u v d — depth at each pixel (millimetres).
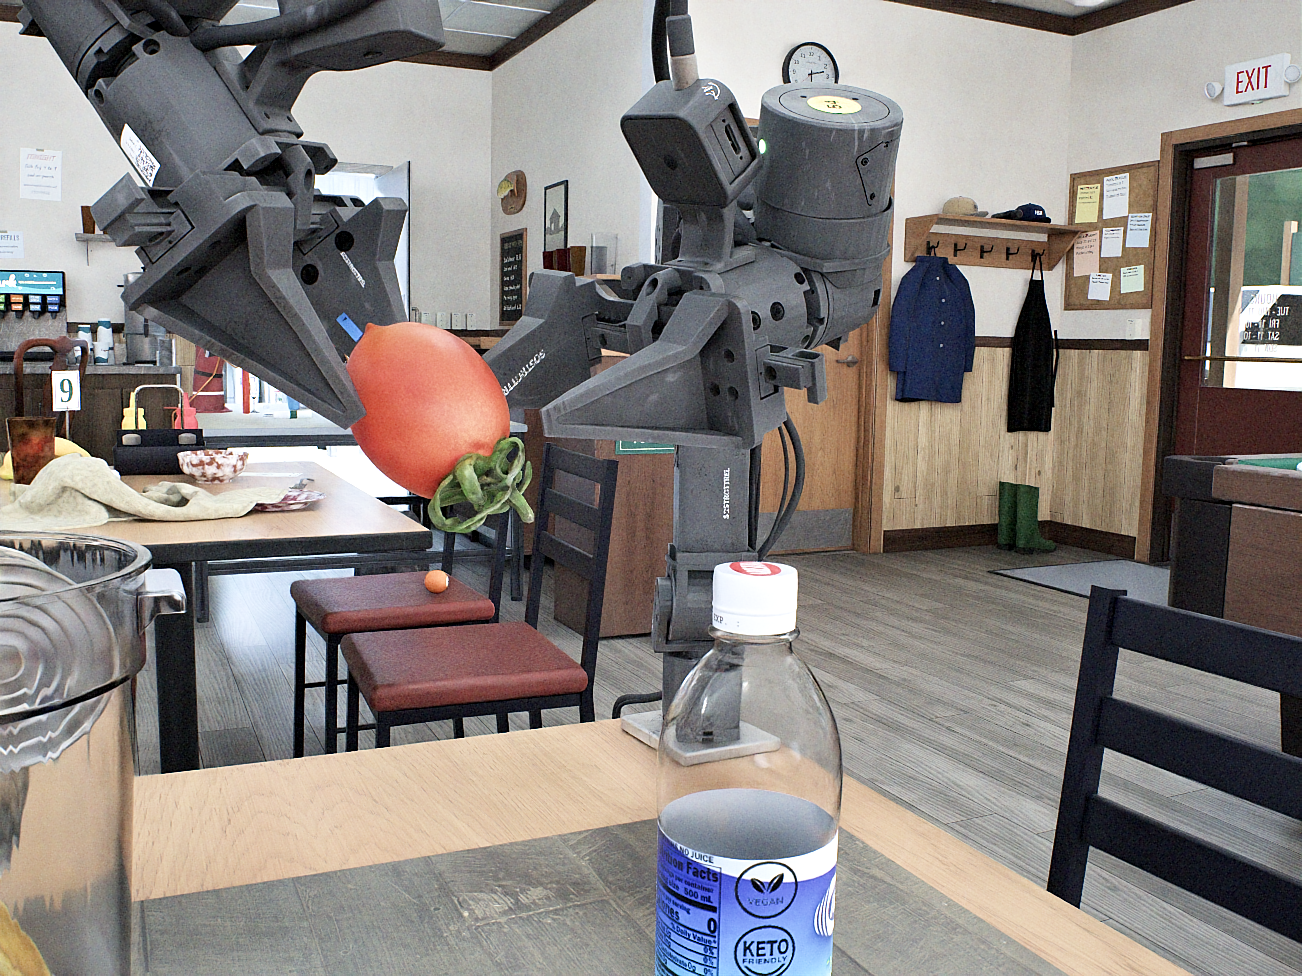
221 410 5197
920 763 2990
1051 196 6357
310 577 5212
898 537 6151
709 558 848
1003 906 638
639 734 903
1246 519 2451
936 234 6030
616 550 4153
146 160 410
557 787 804
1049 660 4017
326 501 2223
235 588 4946
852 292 531
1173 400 5862
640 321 482
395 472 420
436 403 407
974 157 6104
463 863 680
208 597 4329
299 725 2885
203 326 401
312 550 1828
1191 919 2155
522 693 2082
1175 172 5719
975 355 6253
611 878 665
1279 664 877
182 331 394
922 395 5965
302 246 470
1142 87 5879
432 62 7268
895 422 6078
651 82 5312
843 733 3220
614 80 5690
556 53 6395
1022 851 2460
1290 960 2000
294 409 5507
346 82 7080
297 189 422
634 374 433
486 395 418
